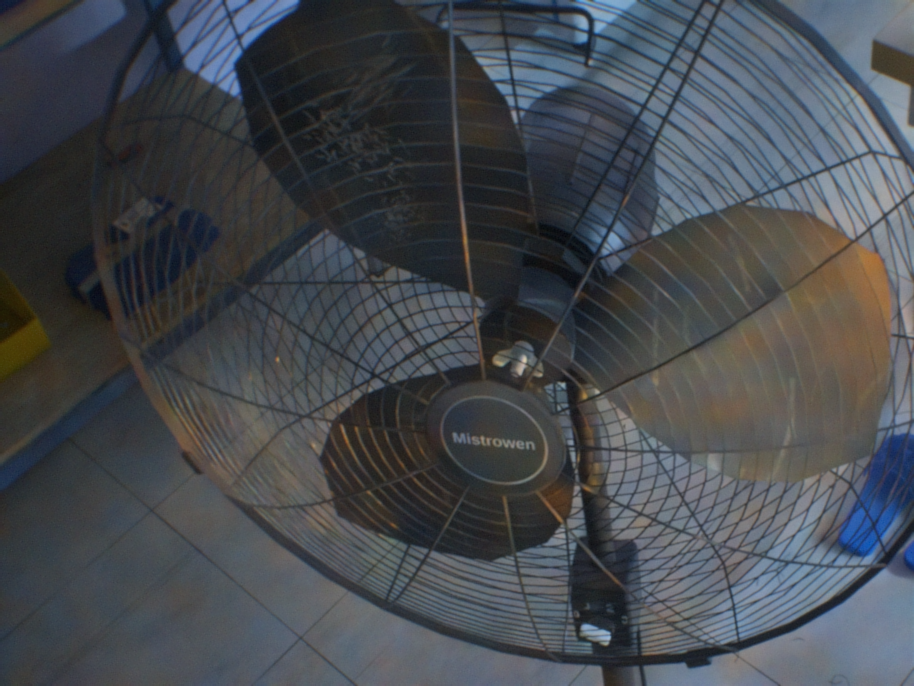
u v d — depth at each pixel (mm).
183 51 2849
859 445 949
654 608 2169
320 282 1009
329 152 892
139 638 2218
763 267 889
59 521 2381
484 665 2132
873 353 910
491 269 919
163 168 2597
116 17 2696
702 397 955
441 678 2124
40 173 2620
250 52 857
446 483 1074
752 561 2207
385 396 1007
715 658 2104
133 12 2720
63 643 2225
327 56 836
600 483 1211
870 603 2140
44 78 2631
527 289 933
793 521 2248
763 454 973
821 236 784
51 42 2611
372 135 870
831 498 2270
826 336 819
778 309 905
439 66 815
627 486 2322
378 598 1109
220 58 2928
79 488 2424
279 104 877
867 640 2101
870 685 2053
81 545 2345
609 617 1310
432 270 944
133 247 2395
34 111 2644
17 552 2348
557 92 1051
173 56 2759
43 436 2224
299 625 2207
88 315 2367
